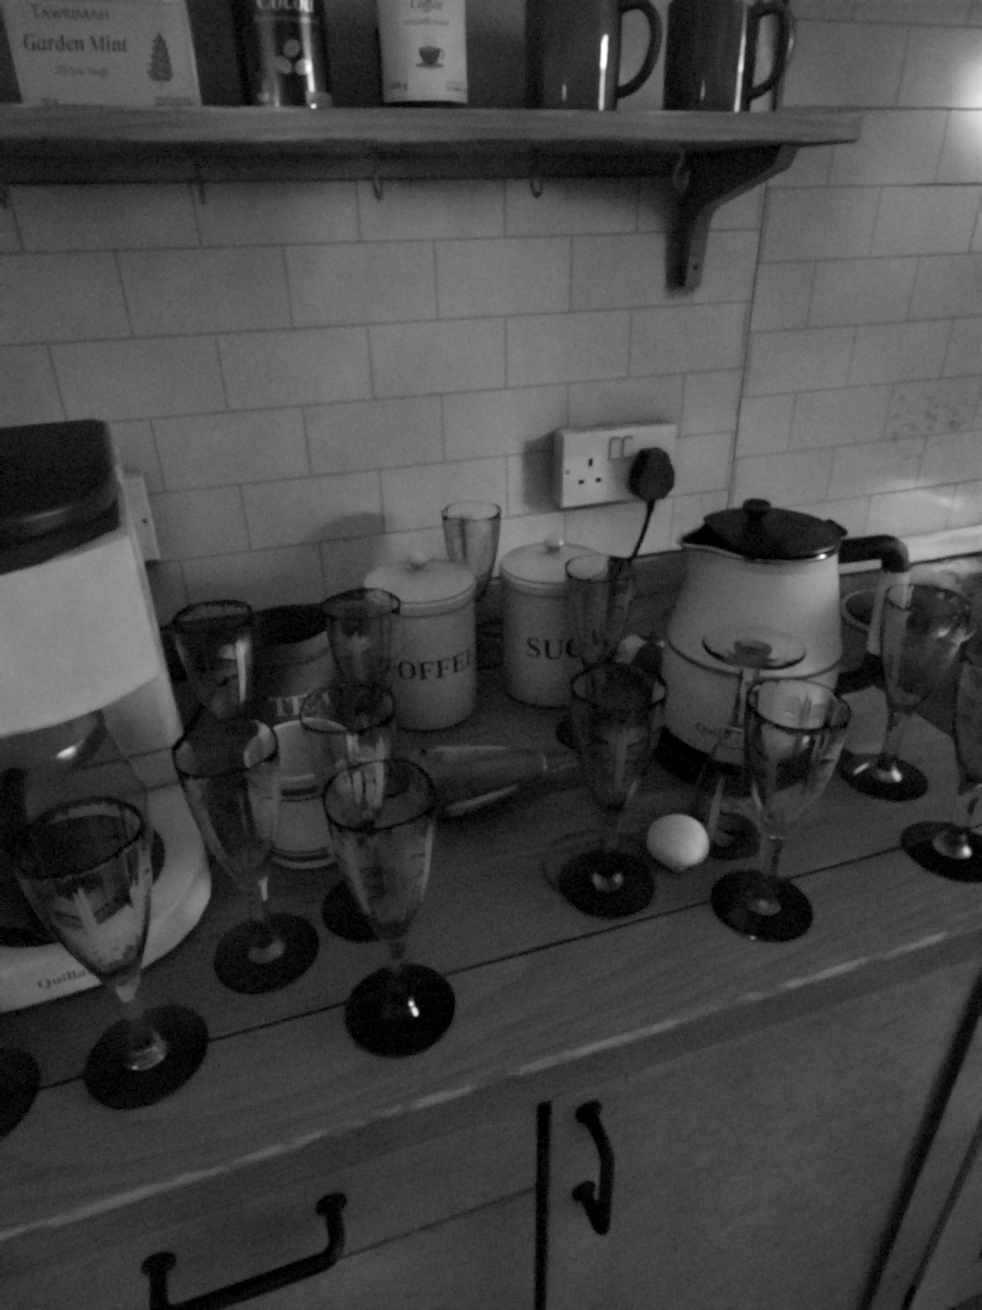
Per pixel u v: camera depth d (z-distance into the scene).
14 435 0.593
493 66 0.819
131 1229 0.467
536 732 0.851
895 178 0.996
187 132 0.601
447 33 0.682
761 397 1.070
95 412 0.836
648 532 1.107
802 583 0.685
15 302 0.775
